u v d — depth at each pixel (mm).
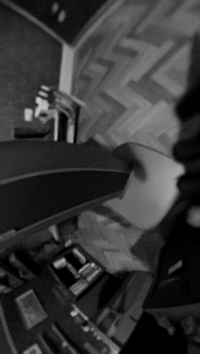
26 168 93
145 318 185
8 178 80
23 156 79
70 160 138
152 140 360
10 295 938
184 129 190
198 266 126
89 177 207
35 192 131
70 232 1389
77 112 569
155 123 280
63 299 900
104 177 251
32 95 287
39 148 90
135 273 867
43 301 1072
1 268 773
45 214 181
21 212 130
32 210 148
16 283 1071
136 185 398
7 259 989
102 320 436
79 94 412
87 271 1352
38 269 1630
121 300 592
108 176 262
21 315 708
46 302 1071
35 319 742
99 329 356
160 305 157
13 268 1129
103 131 549
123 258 1026
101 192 298
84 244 1655
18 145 69
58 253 1873
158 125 276
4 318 547
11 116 321
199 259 135
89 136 662
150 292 274
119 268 1168
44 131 520
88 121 569
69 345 468
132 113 324
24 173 96
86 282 1190
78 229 1517
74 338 608
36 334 537
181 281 147
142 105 250
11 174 82
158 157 259
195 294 80
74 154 135
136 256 858
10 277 1003
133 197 438
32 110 403
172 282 197
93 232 1275
